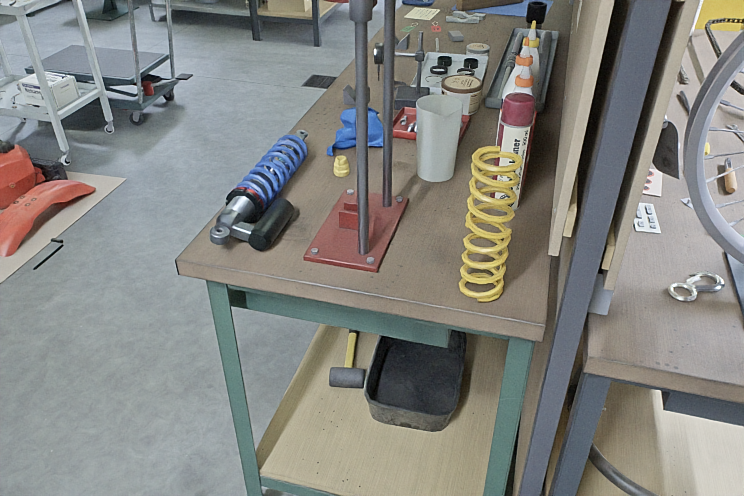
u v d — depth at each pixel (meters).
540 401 1.158
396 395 1.810
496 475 1.359
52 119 3.250
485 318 1.081
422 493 1.564
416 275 1.164
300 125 1.688
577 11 1.603
